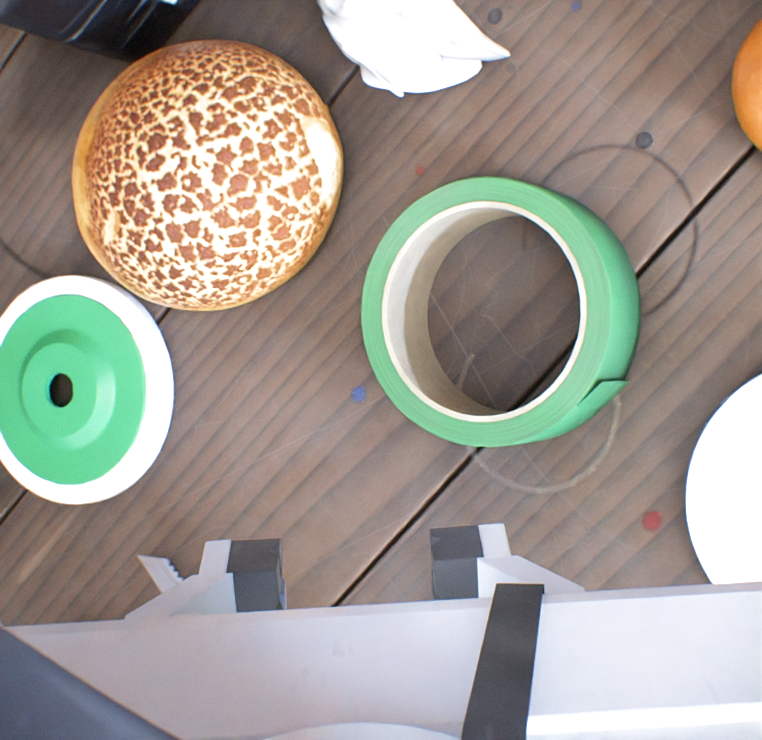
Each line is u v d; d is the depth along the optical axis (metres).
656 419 0.534
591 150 0.544
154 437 0.621
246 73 0.552
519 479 0.558
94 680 0.218
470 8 0.565
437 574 0.271
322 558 0.596
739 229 0.520
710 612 0.227
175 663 0.222
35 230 0.659
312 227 0.563
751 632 0.221
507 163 0.559
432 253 0.558
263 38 0.606
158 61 0.564
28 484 0.651
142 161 0.547
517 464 0.558
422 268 0.559
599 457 0.544
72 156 0.650
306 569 0.599
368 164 0.585
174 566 0.611
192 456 0.623
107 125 0.560
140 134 0.548
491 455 0.563
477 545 0.275
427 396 0.536
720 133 0.523
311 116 0.556
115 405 0.628
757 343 0.518
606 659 0.216
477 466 0.565
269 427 0.607
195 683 0.216
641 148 0.535
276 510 0.605
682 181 0.529
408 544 0.579
